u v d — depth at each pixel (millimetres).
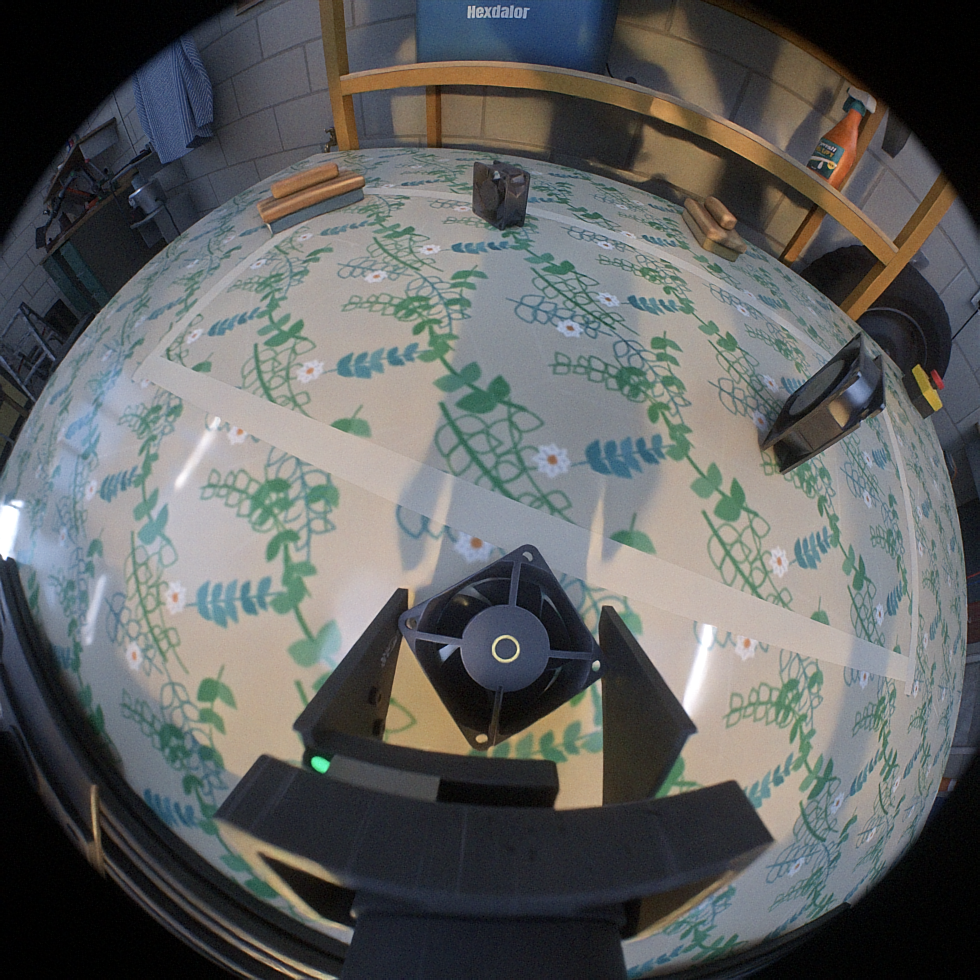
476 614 118
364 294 209
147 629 112
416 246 238
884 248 207
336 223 261
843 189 306
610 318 213
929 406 244
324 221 264
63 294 1040
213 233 279
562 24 174
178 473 148
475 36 222
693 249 291
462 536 148
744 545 155
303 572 136
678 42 207
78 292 956
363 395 174
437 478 158
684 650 133
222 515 142
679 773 108
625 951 54
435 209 273
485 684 103
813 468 181
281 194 231
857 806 73
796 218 478
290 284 215
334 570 138
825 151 193
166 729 92
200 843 65
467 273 223
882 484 187
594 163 637
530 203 292
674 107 238
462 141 672
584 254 249
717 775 106
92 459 144
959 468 549
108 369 180
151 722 91
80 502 130
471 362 187
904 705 103
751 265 307
